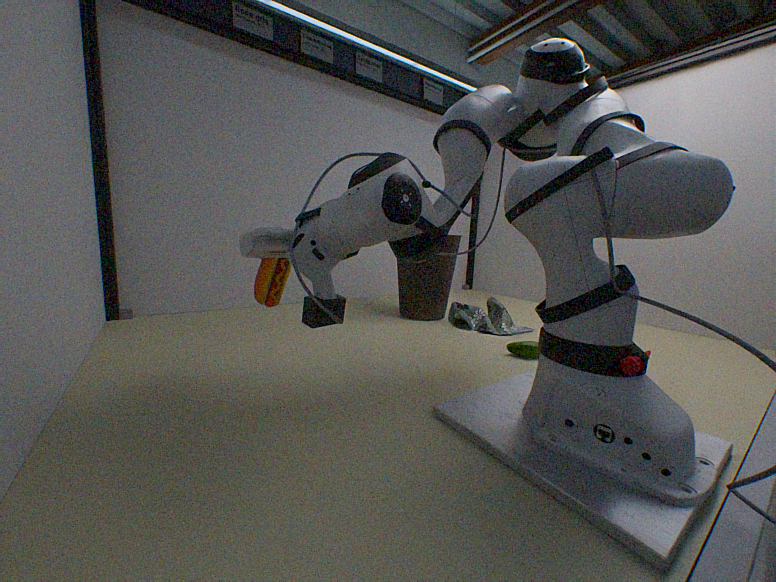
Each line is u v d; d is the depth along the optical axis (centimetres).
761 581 115.3
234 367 66.1
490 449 42.7
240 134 109.4
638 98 118.8
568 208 40.6
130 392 54.4
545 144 66.1
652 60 437.0
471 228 182.1
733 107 99.4
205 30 99.7
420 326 103.4
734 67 98.9
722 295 103.3
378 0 345.3
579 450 40.5
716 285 104.3
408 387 60.8
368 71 218.4
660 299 116.3
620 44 434.1
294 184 122.3
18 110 41.5
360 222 42.0
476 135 57.4
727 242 101.8
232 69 105.4
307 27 193.5
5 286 35.5
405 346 83.7
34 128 46.7
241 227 113.7
